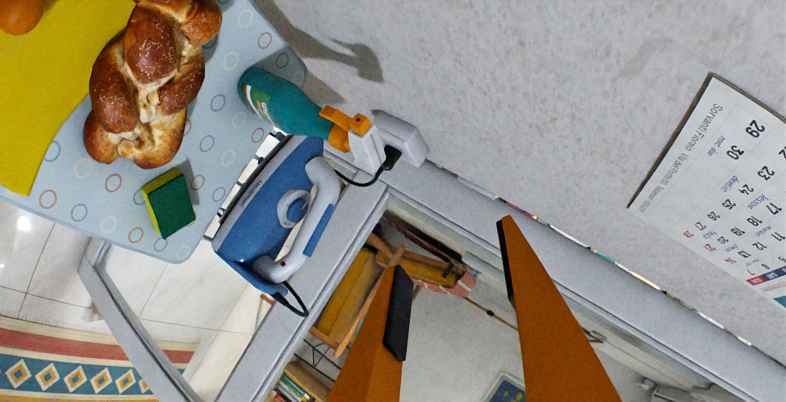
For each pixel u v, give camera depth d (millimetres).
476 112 528
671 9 196
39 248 1104
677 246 467
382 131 747
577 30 276
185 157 527
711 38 189
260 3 602
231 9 474
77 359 1389
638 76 272
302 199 665
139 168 472
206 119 528
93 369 1484
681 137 285
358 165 512
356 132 439
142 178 482
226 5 465
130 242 505
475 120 553
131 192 476
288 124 524
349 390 94
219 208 626
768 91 181
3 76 274
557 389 64
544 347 73
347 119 455
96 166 417
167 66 373
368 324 114
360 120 431
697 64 216
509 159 602
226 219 646
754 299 411
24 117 313
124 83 355
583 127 393
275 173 660
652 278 638
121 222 480
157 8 350
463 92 499
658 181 366
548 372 68
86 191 418
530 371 71
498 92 445
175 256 586
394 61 535
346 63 644
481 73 430
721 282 452
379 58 553
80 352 1394
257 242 639
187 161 533
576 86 341
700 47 202
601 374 61
